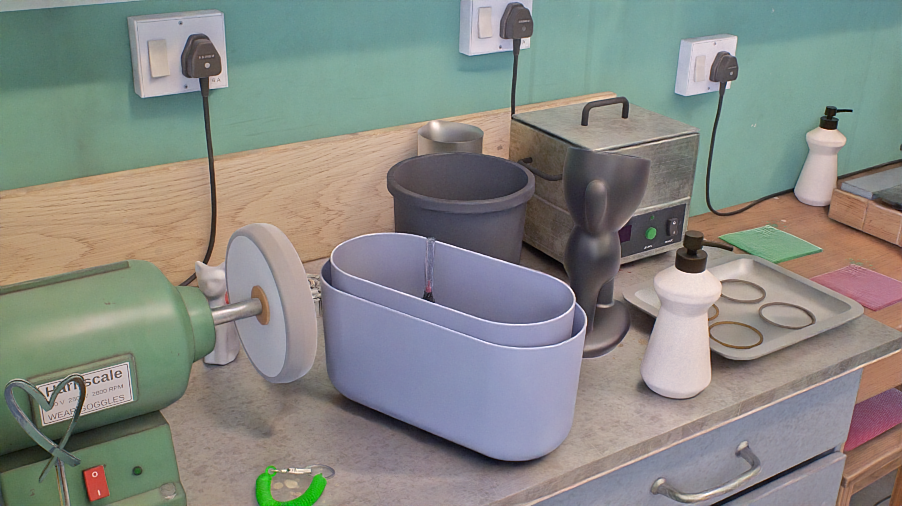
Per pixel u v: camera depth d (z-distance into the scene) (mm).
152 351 823
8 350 770
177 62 1145
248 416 1014
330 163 1310
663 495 1095
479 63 1407
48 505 828
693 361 1047
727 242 1669
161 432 874
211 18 1148
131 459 862
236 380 1074
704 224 1740
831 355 1160
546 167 1322
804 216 1788
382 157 1351
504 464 955
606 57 1533
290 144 1282
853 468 1640
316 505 892
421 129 1330
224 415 1014
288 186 1288
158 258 1225
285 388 1063
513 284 998
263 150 1258
